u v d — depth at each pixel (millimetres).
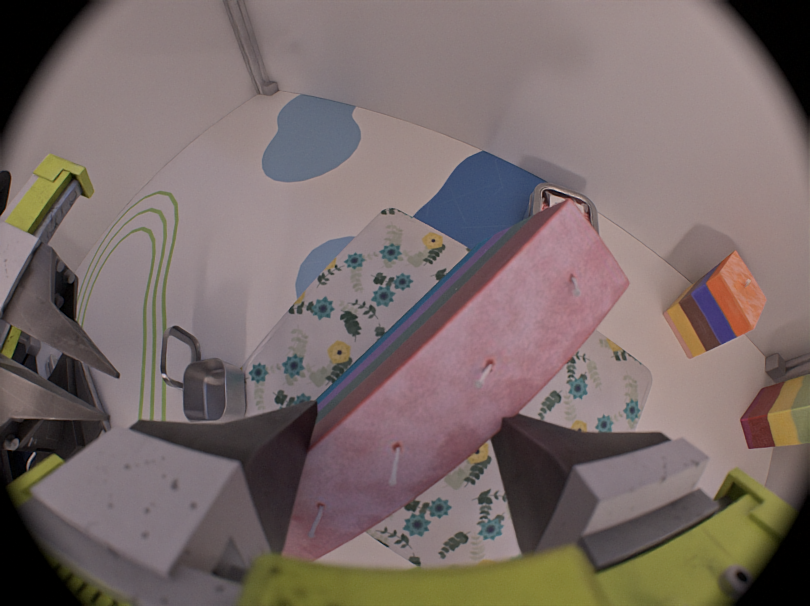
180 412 259
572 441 64
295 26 348
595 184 317
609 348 271
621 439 59
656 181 249
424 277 311
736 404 224
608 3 135
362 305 301
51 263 64
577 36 183
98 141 293
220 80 438
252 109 504
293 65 441
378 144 409
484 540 206
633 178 270
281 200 371
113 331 302
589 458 54
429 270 314
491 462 236
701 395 238
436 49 291
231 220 364
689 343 251
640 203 287
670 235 282
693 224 245
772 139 110
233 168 415
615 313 288
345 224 347
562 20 178
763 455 186
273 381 272
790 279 162
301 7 306
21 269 53
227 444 54
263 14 342
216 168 421
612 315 287
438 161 387
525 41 222
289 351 284
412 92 376
